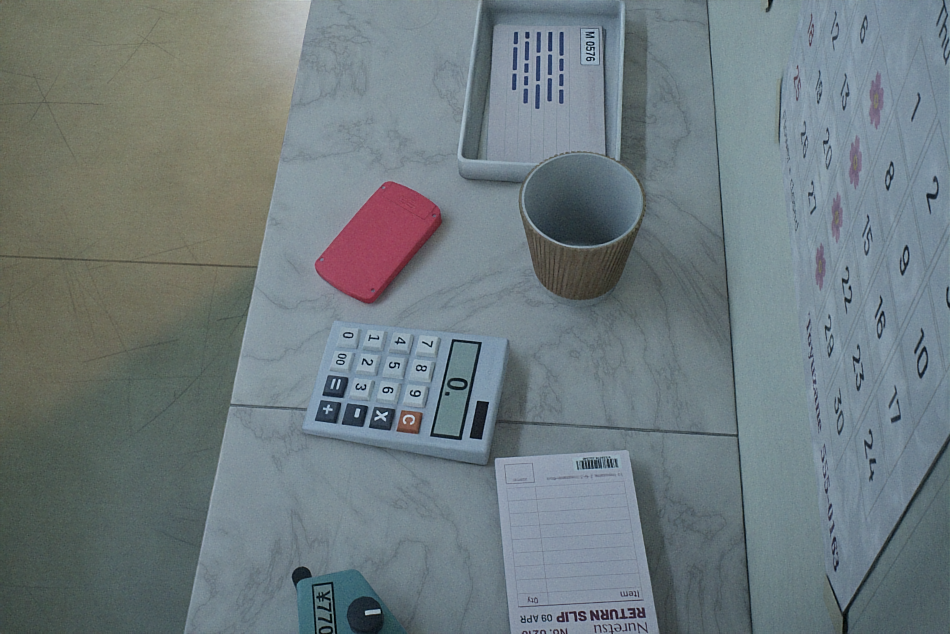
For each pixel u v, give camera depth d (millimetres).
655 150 1187
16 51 2660
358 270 1121
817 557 703
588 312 1085
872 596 584
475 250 1137
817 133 729
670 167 1173
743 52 1042
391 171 1204
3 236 2352
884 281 573
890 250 564
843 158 661
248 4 2676
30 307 2245
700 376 1037
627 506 950
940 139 496
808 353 735
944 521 483
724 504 967
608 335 1069
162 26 2661
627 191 1048
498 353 1038
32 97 2570
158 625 1864
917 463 513
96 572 1925
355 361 1061
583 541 937
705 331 1062
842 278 655
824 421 687
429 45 1303
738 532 952
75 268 2289
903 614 533
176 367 2137
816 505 710
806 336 742
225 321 2184
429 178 1194
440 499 993
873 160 599
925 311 509
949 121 486
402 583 954
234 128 2461
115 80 2576
